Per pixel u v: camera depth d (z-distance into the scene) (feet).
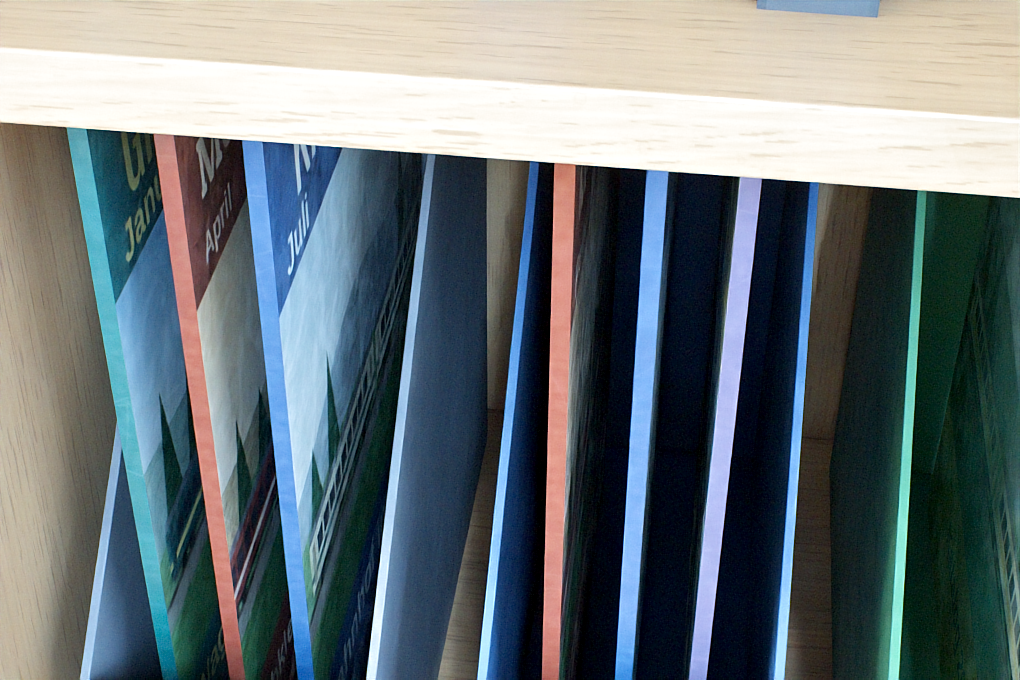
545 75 1.151
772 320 2.340
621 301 2.405
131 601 1.889
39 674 1.796
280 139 1.191
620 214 2.317
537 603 2.328
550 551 1.660
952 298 2.333
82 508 1.887
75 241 1.797
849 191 2.340
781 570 1.743
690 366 2.459
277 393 1.581
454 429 2.202
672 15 1.215
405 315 2.217
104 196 1.489
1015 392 1.895
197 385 1.587
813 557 2.414
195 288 1.524
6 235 1.614
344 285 1.807
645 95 1.136
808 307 1.789
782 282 2.171
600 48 1.179
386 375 2.112
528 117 1.156
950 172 1.142
